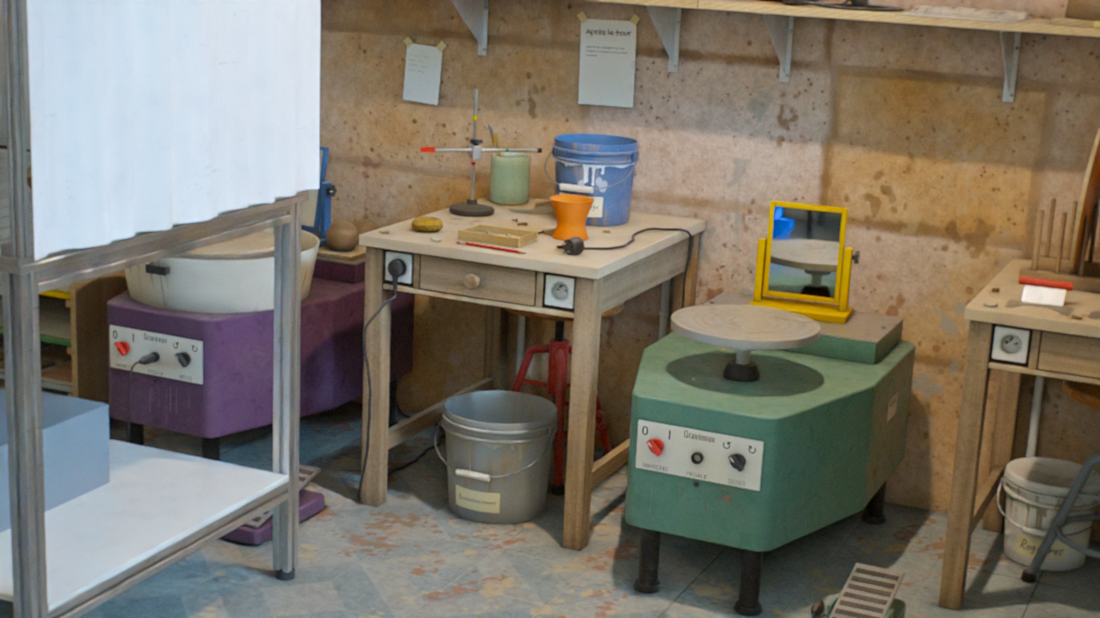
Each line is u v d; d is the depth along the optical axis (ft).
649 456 10.737
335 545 11.635
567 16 13.370
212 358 12.123
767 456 10.418
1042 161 12.043
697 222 13.045
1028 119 12.018
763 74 12.781
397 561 11.406
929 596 11.251
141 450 11.131
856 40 12.421
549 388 13.233
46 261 8.233
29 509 8.425
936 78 12.241
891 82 12.388
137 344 12.332
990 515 12.507
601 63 13.304
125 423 14.072
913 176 12.454
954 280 12.484
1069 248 11.739
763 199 12.980
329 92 14.445
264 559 11.329
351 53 14.277
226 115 9.417
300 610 10.545
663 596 11.037
